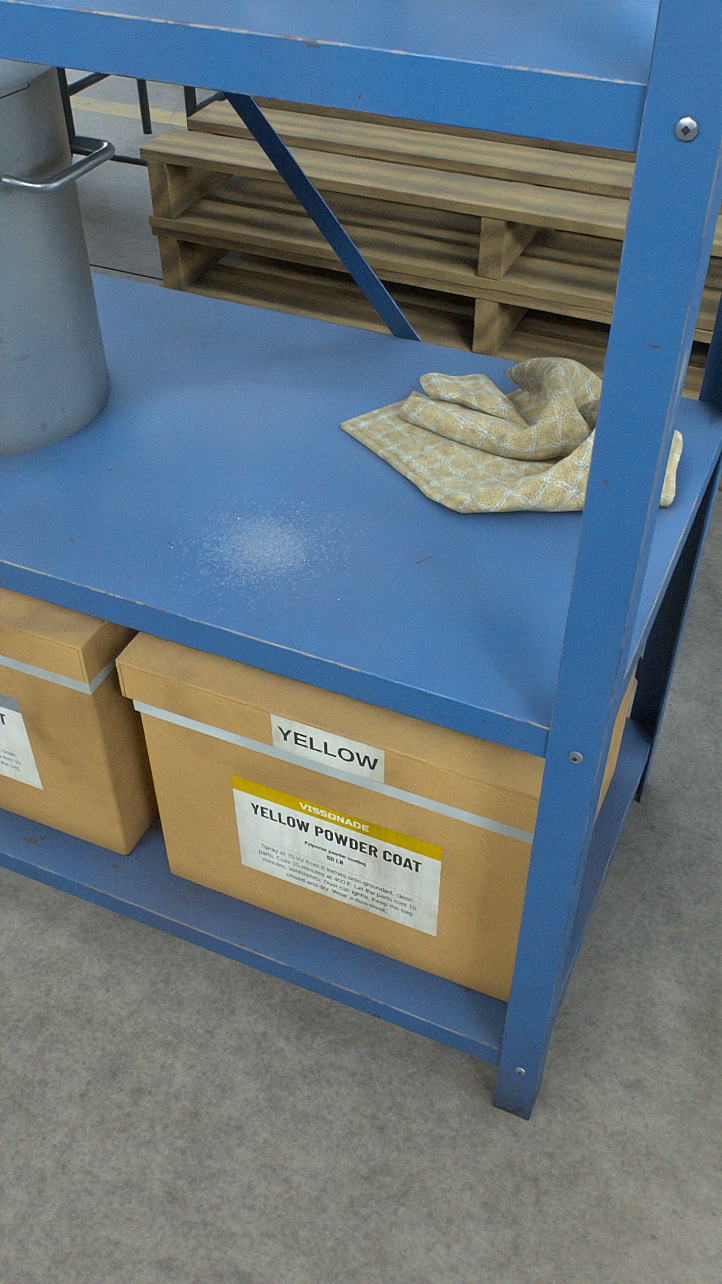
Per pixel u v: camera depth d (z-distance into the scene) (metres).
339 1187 1.059
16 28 0.606
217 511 0.946
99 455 1.007
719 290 1.824
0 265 0.903
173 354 1.137
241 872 1.134
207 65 0.576
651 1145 1.087
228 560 0.899
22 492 0.966
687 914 1.275
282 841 1.069
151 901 1.169
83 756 1.120
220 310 1.206
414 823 0.971
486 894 0.992
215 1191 1.056
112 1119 1.106
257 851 1.097
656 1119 1.106
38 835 1.230
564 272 1.820
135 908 1.169
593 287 1.782
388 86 0.545
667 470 0.957
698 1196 1.053
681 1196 1.053
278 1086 1.130
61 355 0.984
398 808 0.967
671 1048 1.159
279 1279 1.002
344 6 0.588
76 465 0.995
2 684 1.099
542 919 0.896
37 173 0.892
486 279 1.807
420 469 0.981
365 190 1.795
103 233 2.598
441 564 0.895
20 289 0.925
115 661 1.074
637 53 0.530
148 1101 1.119
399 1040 1.165
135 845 1.220
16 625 1.018
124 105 3.225
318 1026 1.177
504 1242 1.024
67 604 0.899
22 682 1.082
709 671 1.558
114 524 0.933
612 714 0.753
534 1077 1.049
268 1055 1.154
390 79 0.543
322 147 1.944
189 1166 1.073
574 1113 1.110
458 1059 1.150
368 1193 1.055
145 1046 1.161
